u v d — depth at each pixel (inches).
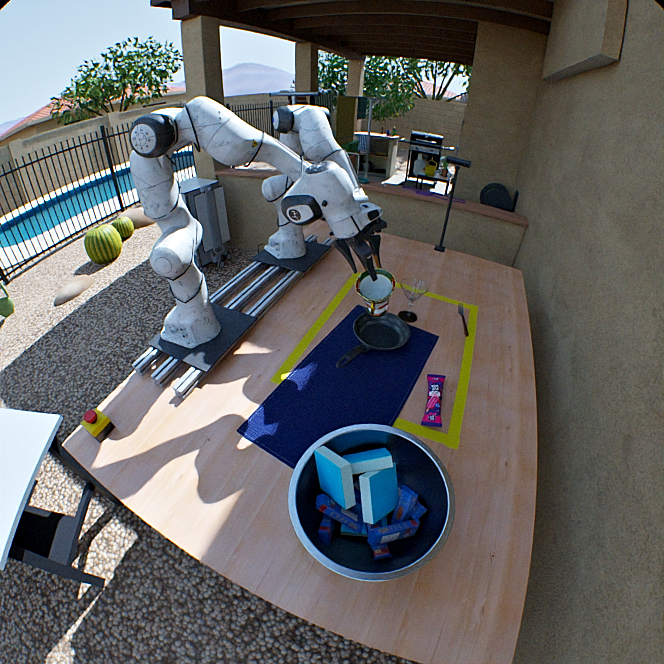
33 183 247.78
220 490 27.55
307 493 25.34
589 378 34.79
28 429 34.06
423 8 80.23
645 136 25.20
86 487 44.45
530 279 72.78
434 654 17.26
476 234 94.05
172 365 37.10
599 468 26.65
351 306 49.77
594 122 40.89
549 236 63.16
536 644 21.64
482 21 78.20
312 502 25.47
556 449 38.00
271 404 35.35
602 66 34.84
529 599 27.82
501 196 105.81
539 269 66.88
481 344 44.21
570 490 30.67
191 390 35.93
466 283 56.90
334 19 108.35
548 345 52.18
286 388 37.15
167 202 27.87
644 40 20.08
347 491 22.59
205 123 21.86
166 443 30.76
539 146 80.85
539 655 20.06
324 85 248.42
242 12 86.47
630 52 24.57
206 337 39.85
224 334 41.30
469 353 42.70
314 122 34.53
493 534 24.58
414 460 27.03
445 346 43.63
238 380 37.89
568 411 38.11
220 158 24.37
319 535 21.92
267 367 39.68
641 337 25.30
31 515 38.12
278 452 30.93
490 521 25.55
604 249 36.63
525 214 89.59
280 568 22.65
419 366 40.45
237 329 42.13
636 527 17.68
